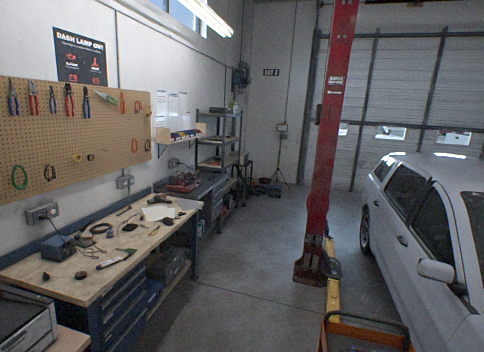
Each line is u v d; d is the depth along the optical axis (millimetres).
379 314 2527
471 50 5190
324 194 2712
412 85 5588
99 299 1472
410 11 5345
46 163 1674
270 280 2933
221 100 4797
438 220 2867
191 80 3557
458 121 5467
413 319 1855
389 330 2346
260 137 6763
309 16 5876
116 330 1651
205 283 2822
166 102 3016
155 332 2188
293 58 6150
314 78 6053
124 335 1695
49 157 1689
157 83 2805
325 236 3810
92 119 1984
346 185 6393
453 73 5344
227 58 4841
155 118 2842
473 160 2777
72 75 1820
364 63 5753
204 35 3846
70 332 1291
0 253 1510
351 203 5557
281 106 6453
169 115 3112
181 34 3163
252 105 6650
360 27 5646
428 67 5444
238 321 2350
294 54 6126
